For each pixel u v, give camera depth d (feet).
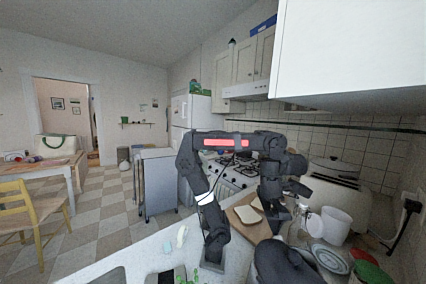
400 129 2.687
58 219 5.416
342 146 3.385
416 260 1.269
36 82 11.646
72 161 5.401
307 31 0.853
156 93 12.748
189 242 1.629
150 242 1.608
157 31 7.098
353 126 3.206
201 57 8.189
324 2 0.780
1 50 7.412
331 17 0.760
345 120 3.313
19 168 4.562
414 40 0.560
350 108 1.613
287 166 1.121
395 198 2.595
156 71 12.443
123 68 10.887
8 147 8.060
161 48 8.912
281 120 4.557
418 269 1.198
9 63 7.630
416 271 1.221
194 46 8.477
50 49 8.450
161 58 10.507
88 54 9.525
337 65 0.752
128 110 11.563
